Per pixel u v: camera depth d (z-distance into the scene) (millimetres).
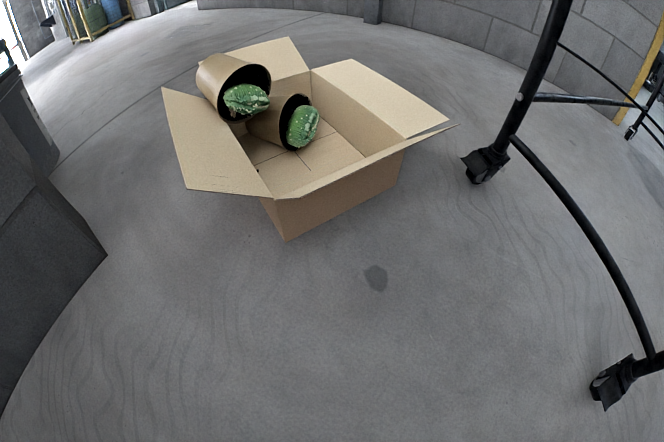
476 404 272
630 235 420
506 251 411
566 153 593
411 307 361
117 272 382
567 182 520
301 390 296
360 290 378
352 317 355
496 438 238
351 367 314
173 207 466
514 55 967
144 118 667
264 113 481
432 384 296
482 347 320
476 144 582
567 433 213
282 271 395
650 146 751
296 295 373
